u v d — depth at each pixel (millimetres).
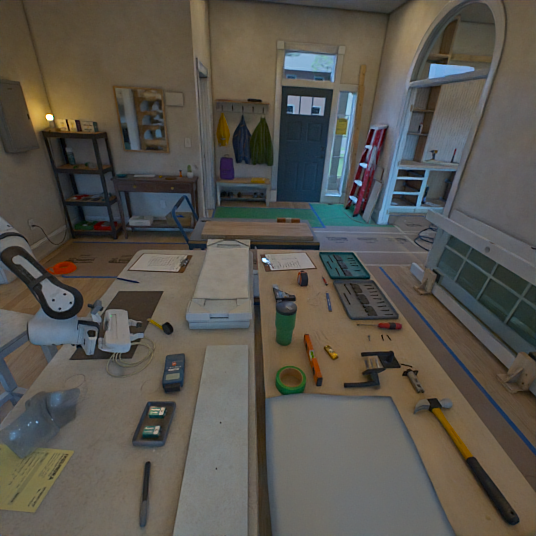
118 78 3373
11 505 689
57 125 3535
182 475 765
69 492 719
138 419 895
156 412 895
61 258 3342
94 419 887
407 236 4574
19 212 2991
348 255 1983
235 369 1063
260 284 1597
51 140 3466
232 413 908
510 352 2141
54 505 694
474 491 752
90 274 3066
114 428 866
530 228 2322
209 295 1360
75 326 924
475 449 850
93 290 2810
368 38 4824
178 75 3410
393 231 4744
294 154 5561
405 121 4290
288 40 4743
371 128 4954
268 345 1183
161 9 3128
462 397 1009
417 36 3911
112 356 1105
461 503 727
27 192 3097
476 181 2877
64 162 3714
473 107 5448
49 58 3236
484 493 749
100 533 653
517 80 2445
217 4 4462
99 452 804
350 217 5280
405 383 1049
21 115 2881
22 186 3028
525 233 2364
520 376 2001
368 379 1056
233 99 5058
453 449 846
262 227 2378
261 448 1576
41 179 3305
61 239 3645
